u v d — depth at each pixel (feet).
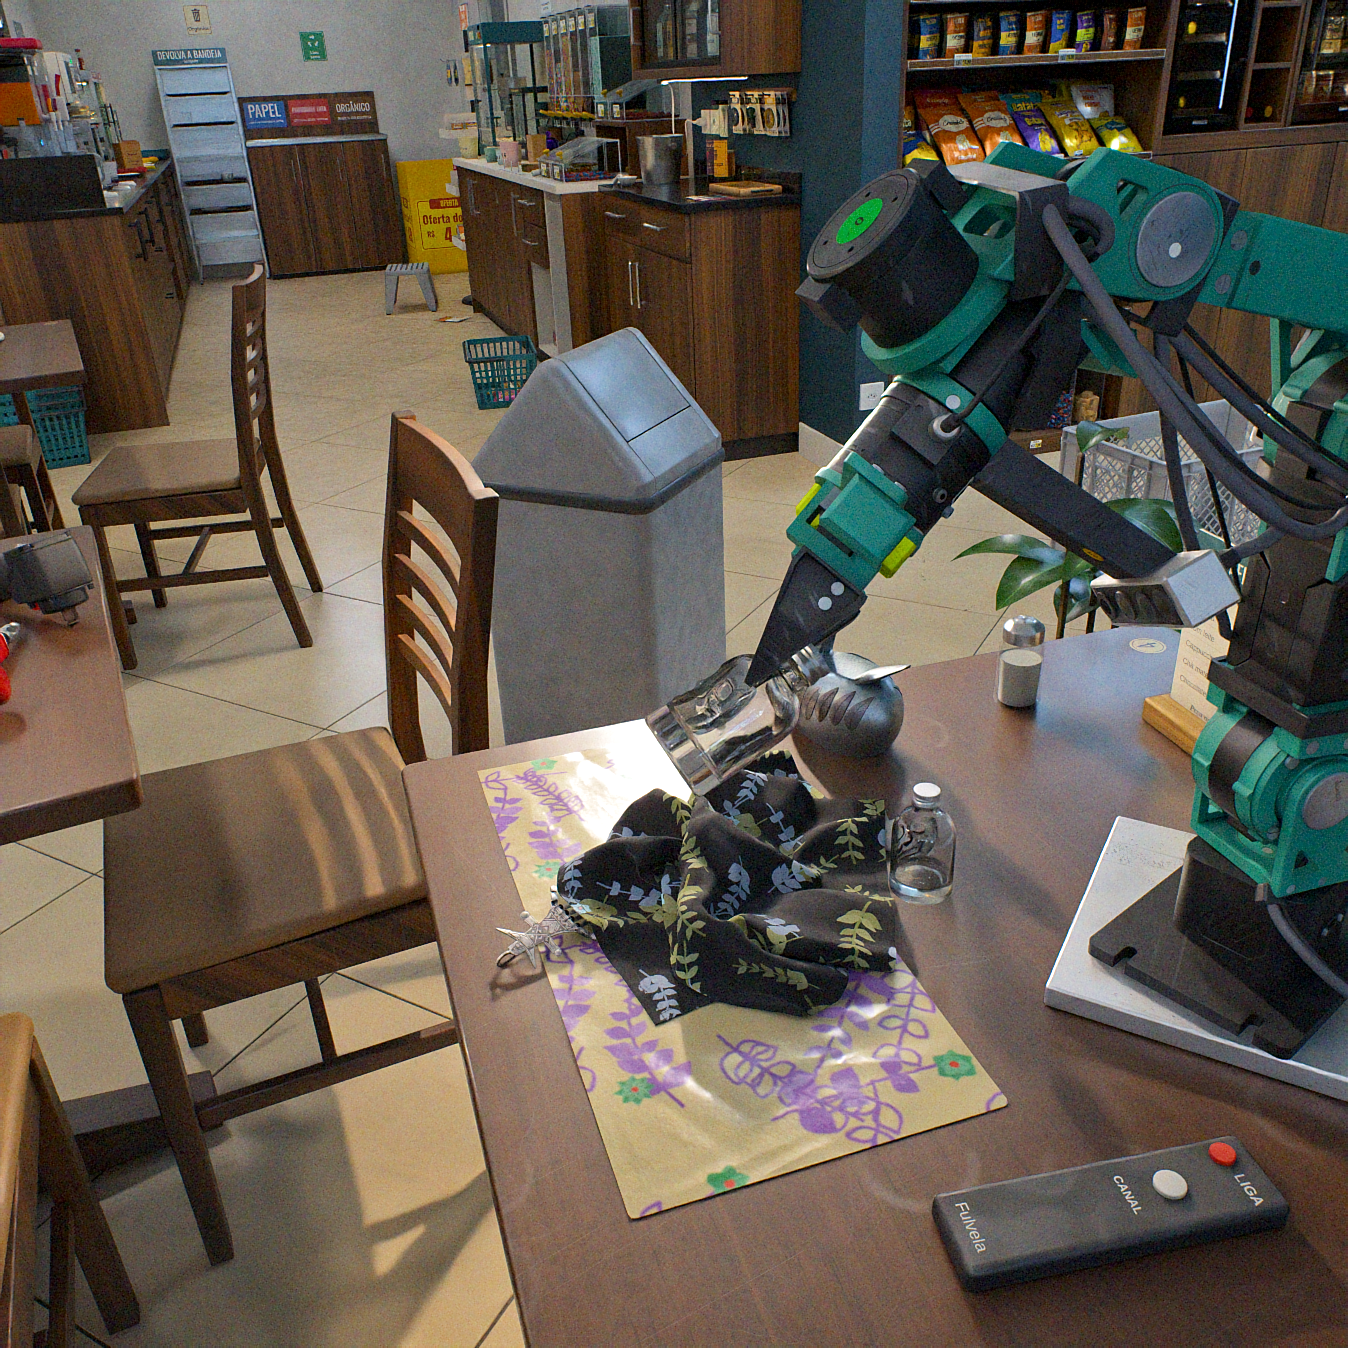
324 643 10.008
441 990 6.095
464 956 2.595
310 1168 5.120
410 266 24.789
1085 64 13.482
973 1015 2.368
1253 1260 1.863
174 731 8.723
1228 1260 1.864
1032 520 1.733
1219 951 2.379
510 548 7.198
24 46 18.273
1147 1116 2.124
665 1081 2.242
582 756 3.337
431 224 29.021
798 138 12.899
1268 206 13.516
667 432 7.023
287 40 29.185
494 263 21.162
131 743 3.541
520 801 3.141
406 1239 4.783
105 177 18.200
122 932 4.234
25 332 10.065
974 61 11.704
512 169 19.066
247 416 9.023
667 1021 2.386
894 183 1.556
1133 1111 2.136
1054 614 9.903
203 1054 5.759
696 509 7.292
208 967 4.186
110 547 12.426
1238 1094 2.160
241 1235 4.833
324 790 5.038
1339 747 2.104
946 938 2.580
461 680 4.144
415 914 4.449
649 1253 1.919
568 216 15.947
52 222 15.450
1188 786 3.074
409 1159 5.141
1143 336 13.710
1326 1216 1.927
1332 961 2.342
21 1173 3.434
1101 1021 2.326
